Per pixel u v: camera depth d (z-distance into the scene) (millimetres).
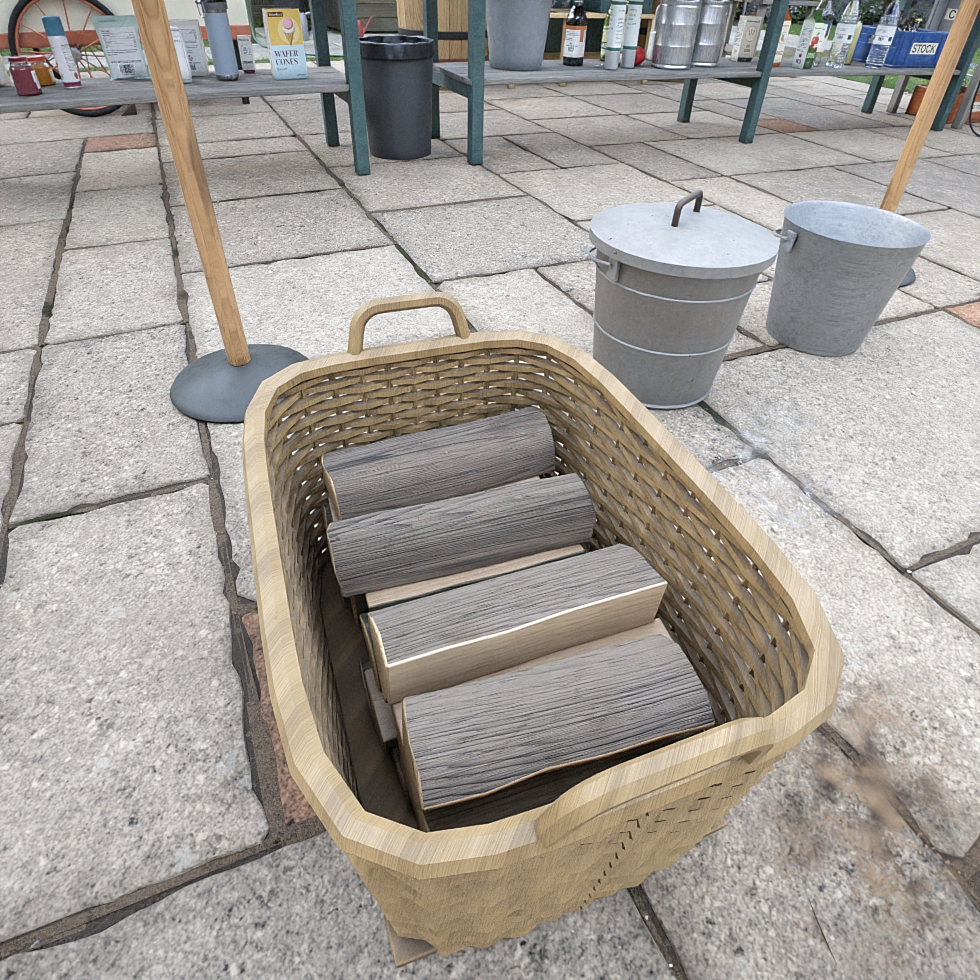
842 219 1400
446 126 3041
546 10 2392
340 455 690
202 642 771
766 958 539
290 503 721
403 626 519
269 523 508
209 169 2368
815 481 1043
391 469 684
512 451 729
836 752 685
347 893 569
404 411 788
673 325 1056
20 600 809
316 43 2421
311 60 4743
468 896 390
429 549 613
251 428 602
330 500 716
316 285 1579
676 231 1020
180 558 874
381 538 603
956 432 1167
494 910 424
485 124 3100
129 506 951
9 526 912
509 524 636
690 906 569
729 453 1095
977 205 2338
